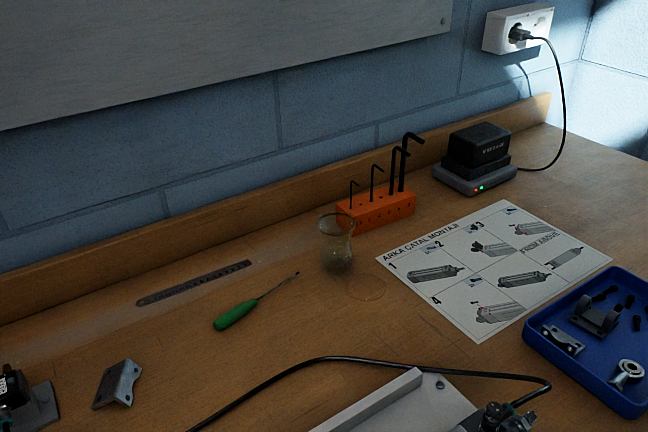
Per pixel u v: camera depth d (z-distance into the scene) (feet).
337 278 2.429
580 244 2.609
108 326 2.197
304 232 2.743
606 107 3.782
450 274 2.435
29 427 1.778
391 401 1.802
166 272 2.488
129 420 1.816
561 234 2.683
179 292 2.363
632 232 2.689
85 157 2.125
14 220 2.086
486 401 1.854
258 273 2.470
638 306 2.220
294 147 2.718
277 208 2.770
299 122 2.658
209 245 2.629
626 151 3.765
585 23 3.663
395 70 2.859
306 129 2.705
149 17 1.950
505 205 2.923
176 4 1.982
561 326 2.132
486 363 1.996
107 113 2.090
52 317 2.248
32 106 1.870
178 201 2.477
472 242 2.640
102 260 2.325
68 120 2.019
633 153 3.726
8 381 1.735
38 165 2.036
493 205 2.925
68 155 2.083
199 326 2.187
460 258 2.533
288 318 2.217
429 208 2.915
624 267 2.456
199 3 2.029
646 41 3.404
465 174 2.976
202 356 2.051
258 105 2.471
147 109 2.175
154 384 1.942
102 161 2.173
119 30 1.912
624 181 3.124
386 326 2.167
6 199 2.030
